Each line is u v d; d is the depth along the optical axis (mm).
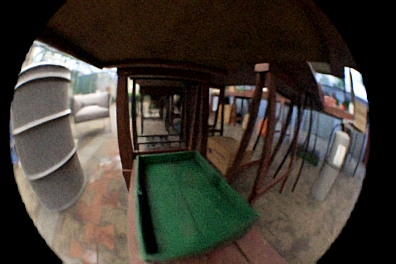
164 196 308
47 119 227
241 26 117
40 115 175
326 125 2351
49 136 253
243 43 174
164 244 159
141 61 320
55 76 219
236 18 99
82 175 557
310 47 70
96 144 1217
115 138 1499
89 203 425
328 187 316
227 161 879
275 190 673
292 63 247
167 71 516
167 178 393
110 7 53
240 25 115
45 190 163
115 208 477
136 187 272
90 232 248
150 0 66
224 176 906
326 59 57
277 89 789
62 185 306
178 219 233
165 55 302
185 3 80
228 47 212
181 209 267
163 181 374
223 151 934
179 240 174
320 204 320
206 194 328
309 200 433
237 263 126
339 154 265
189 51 268
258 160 701
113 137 1523
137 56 288
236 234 175
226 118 3202
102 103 1525
